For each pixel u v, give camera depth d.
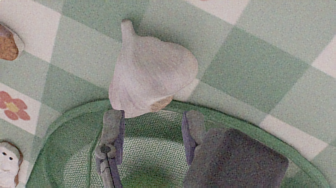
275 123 0.377
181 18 0.331
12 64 0.424
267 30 0.316
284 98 0.355
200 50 0.347
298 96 0.349
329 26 0.298
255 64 0.340
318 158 0.392
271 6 0.302
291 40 0.316
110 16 0.349
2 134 0.520
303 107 0.356
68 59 0.396
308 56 0.321
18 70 0.428
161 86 0.313
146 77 0.310
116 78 0.330
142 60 0.316
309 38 0.310
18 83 0.442
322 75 0.328
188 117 0.295
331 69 0.322
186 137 0.283
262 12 0.307
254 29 0.319
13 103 0.469
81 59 0.392
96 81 0.406
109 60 0.382
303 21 0.302
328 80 0.330
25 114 0.476
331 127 0.361
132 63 0.315
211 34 0.333
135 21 0.345
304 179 0.386
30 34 0.388
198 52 0.349
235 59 0.343
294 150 0.385
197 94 0.380
